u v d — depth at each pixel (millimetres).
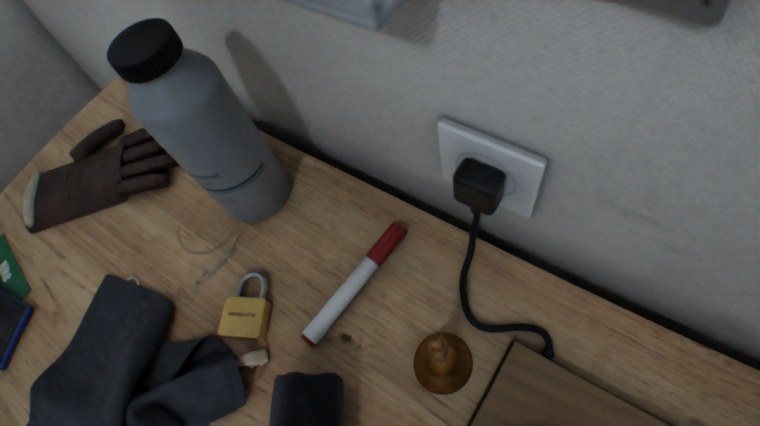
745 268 271
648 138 231
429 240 415
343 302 374
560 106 248
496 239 448
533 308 373
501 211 392
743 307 307
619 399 314
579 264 394
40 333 385
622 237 321
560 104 247
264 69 419
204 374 328
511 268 394
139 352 343
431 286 391
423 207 485
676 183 246
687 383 328
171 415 325
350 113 396
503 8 215
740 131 195
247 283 404
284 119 497
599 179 282
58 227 452
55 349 376
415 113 337
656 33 182
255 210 419
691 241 280
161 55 274
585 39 204
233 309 376
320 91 393
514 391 325
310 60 358
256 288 401
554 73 231
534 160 291
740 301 303
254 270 411
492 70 254
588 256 373
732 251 265
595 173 279
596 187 290
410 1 245
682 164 232
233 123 342
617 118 232
